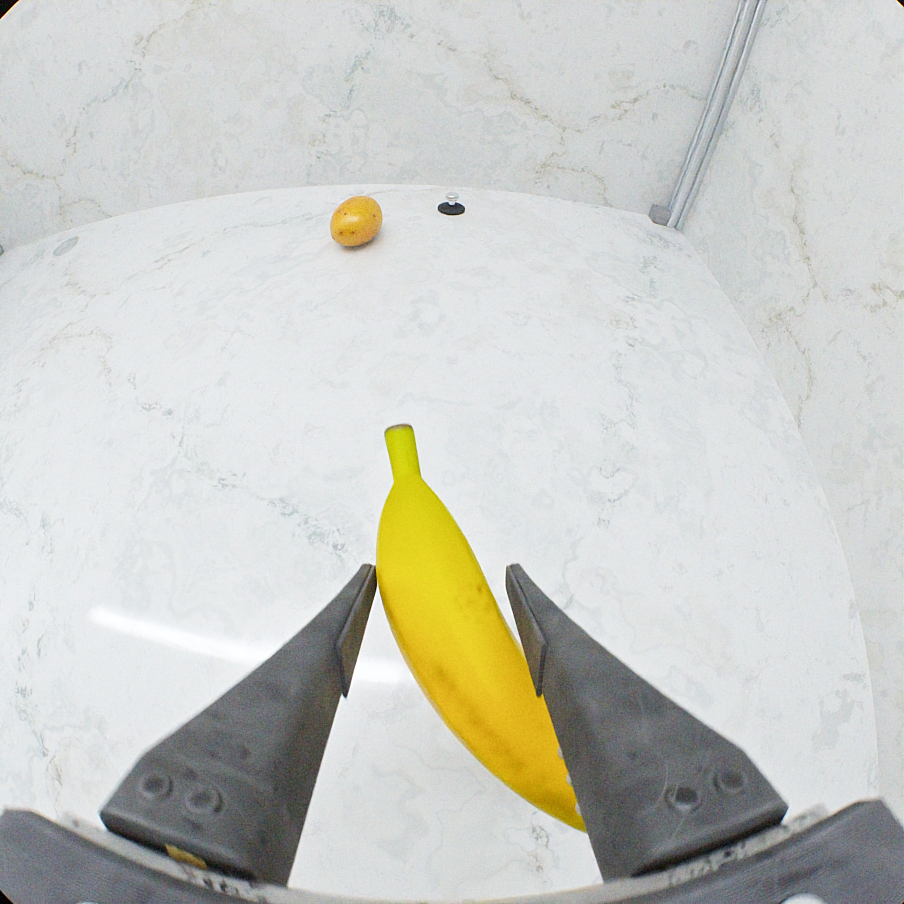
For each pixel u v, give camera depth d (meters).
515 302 0.445
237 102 0.448
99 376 0.354
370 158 0.562
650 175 0.564
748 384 0.416
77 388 0.343
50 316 0.409
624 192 0.599
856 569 0.286
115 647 0.224
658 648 0.261
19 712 0.173
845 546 0.306
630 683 0.061
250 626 0.250
